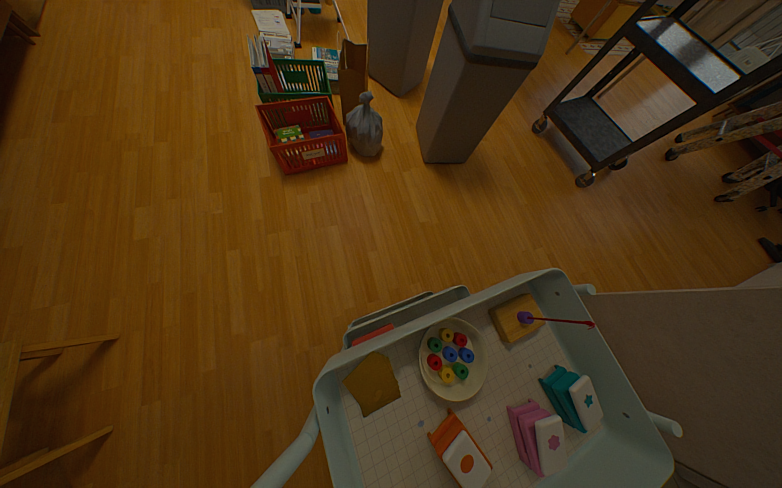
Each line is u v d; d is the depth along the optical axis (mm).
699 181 1882
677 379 889
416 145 1374
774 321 647
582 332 309
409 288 1045
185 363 785
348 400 265
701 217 1707
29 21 1109
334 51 1487
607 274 1318
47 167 916
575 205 1472
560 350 342
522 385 312
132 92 1113
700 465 882
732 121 1733
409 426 268
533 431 261
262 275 936
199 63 1260
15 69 1034
